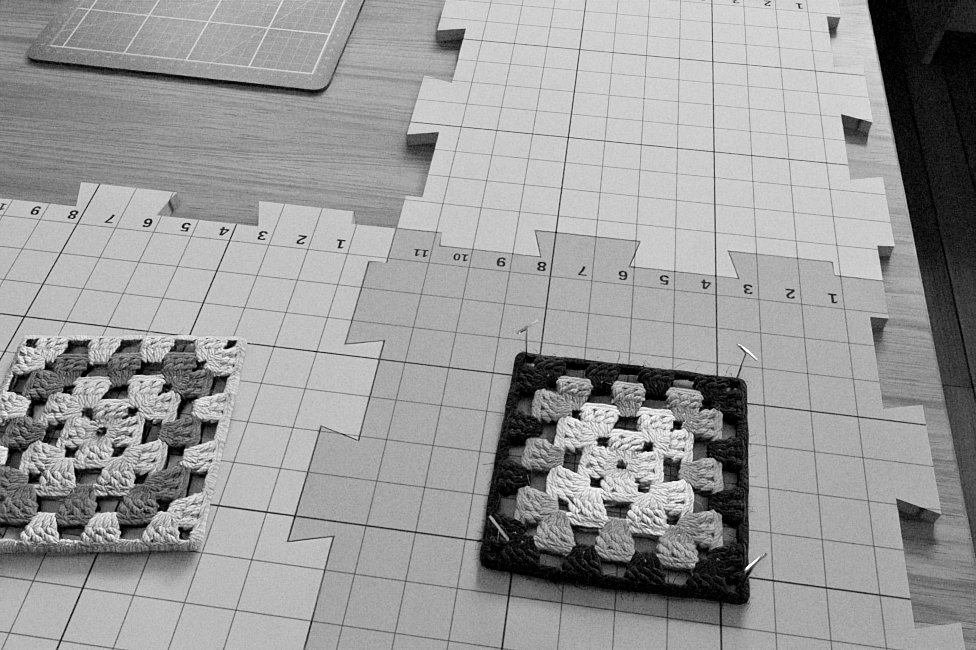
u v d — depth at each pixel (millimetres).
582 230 582
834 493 471
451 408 501
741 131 641
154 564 445
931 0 1909
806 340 530
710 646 423
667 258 568
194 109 666
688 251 572
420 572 444
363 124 658
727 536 456
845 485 474
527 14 724
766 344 528
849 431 493
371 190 617
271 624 428
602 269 562
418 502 466
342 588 439
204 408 491
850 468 480
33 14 736
